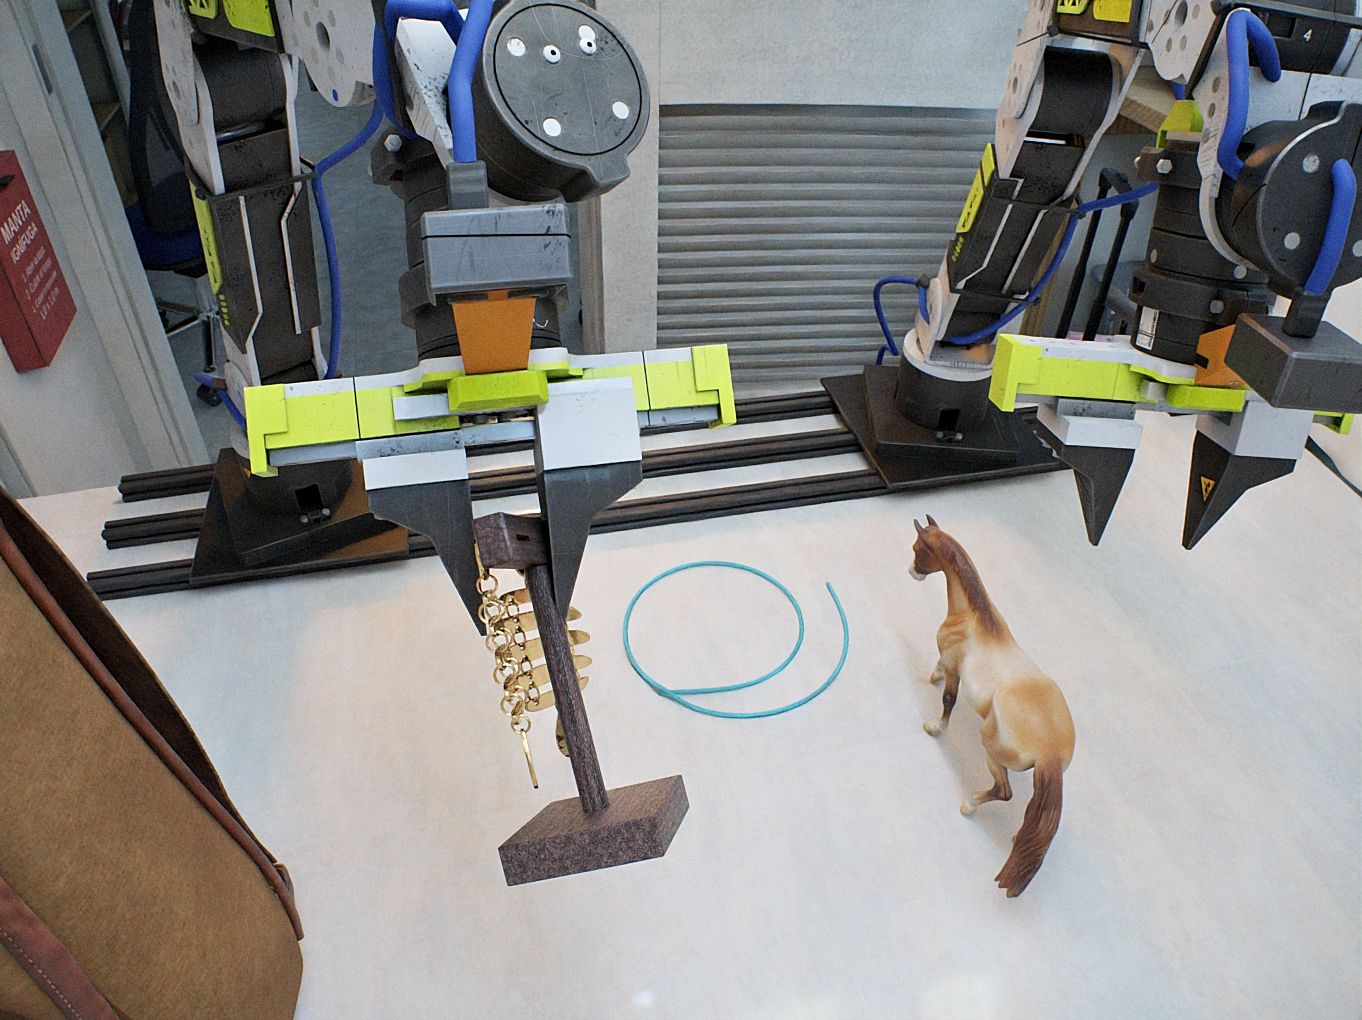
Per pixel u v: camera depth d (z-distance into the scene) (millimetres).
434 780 630
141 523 800
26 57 1340
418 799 618
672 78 1582
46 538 363
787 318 1949
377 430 339
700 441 935
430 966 530
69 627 339
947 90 1642
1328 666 716
